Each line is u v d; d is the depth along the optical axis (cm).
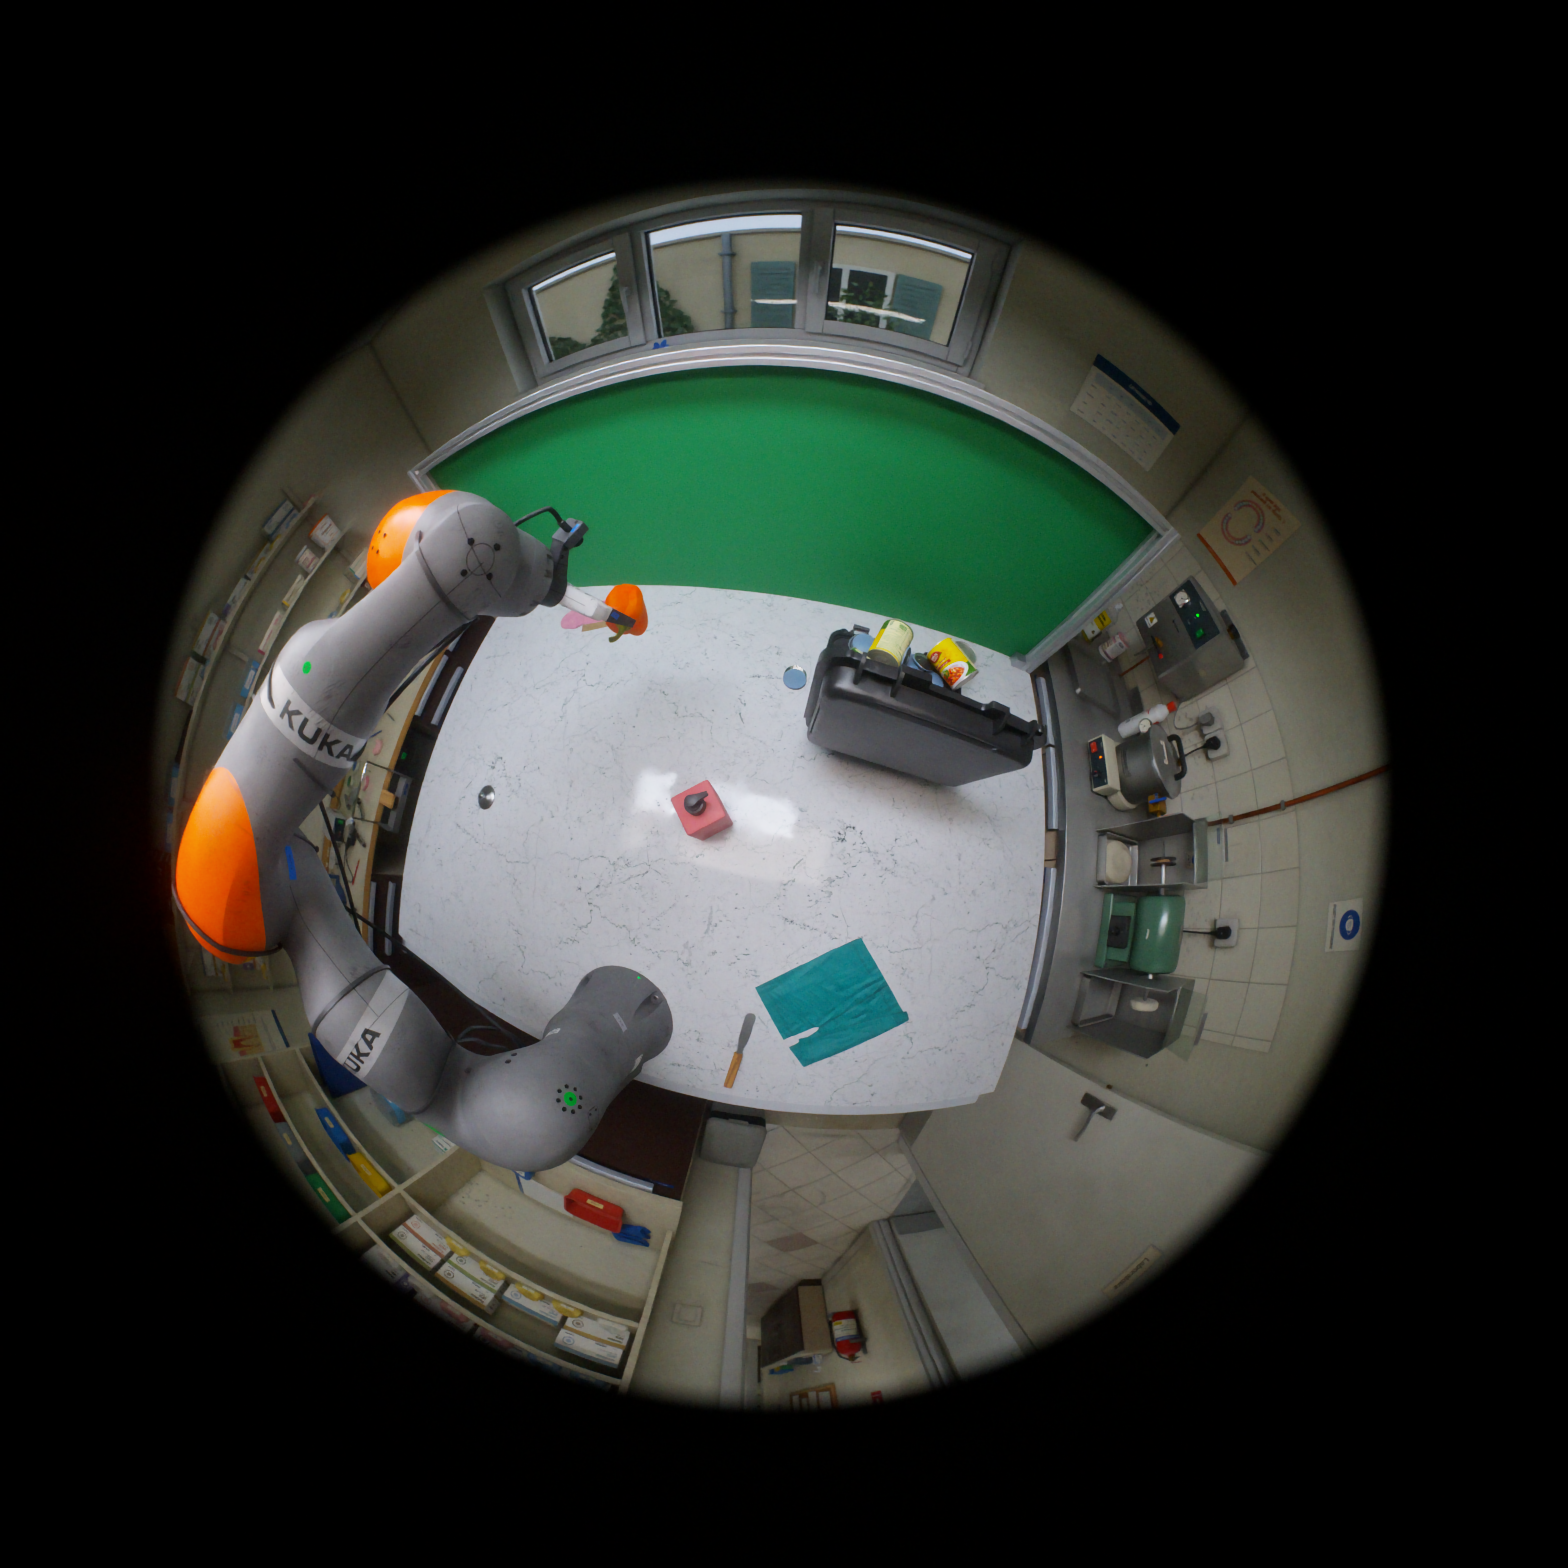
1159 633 46.0
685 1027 55.4
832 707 39.5
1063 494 28.3
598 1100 25.2
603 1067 31.0
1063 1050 67.7
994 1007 56.0
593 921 60.1
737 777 68.0
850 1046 53.6
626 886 62.1
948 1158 70.4
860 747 51.4
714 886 62.6
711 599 80.0
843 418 31.2
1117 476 16.0
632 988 52.6
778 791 67.4
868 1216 89.6
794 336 35.5
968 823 66.4
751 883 62.9
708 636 76.7
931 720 35.1
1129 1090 30.9
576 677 73.8
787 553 65.9
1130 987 46.4
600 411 28.7
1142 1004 35.2
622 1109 75.1
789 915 61.5
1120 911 52.7
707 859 63.8
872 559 62.5
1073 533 34.8
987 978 57.8
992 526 43.4
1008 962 58.6
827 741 53.6
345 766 12.5
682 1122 77.6
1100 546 33.3
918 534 52.3
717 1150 79.4
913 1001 57.1
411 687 83.3
